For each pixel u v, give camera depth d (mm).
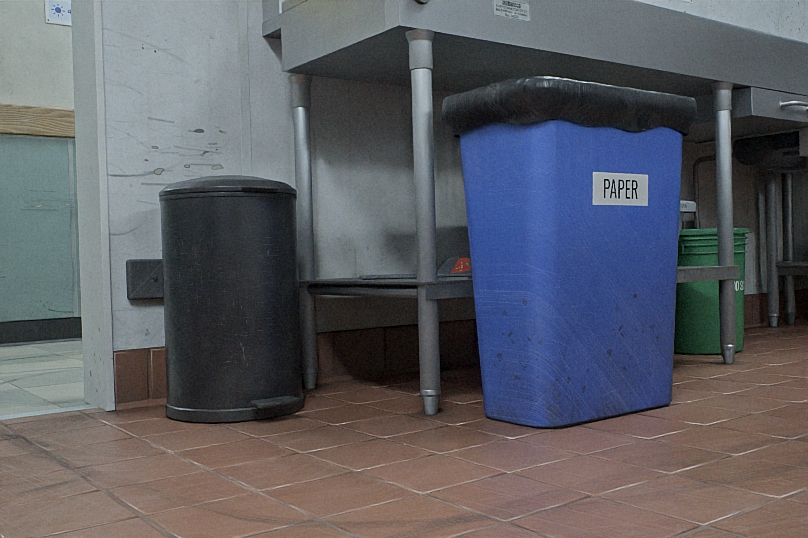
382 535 975
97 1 1841
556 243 1505
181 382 1703
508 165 1533
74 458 1407
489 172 1574
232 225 1674
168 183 1944
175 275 1705
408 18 1643
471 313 2489
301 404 1798
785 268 3386
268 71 2098
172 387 1726
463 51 1856
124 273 1882
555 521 1004
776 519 989
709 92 2432
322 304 2186
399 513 1056
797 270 3347
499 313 1582
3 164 3438
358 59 1902
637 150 1627
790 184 3376
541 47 1860
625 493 1115
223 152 2025
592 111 1533
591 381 1573
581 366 1555
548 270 1504
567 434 1485
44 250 3529
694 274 2189
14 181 3462
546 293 1506
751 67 2352
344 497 1133
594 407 1581
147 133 1915
